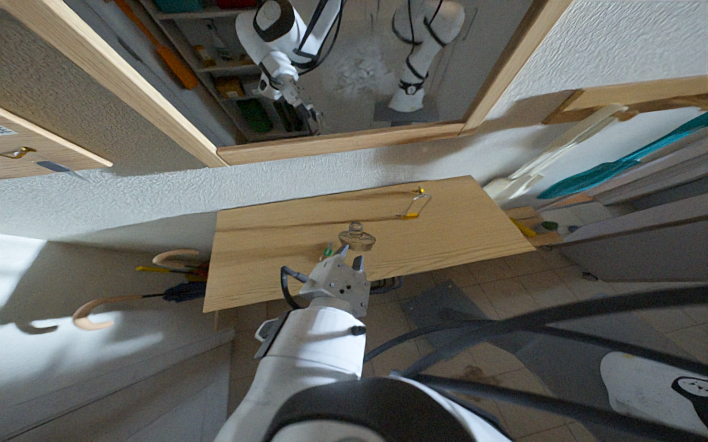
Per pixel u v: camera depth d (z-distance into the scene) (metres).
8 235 0.472
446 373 1.016
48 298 0.505
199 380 0.848
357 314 0.217
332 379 0.122
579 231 1.325
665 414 0.297
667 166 1.233
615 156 0.687
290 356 0.131
